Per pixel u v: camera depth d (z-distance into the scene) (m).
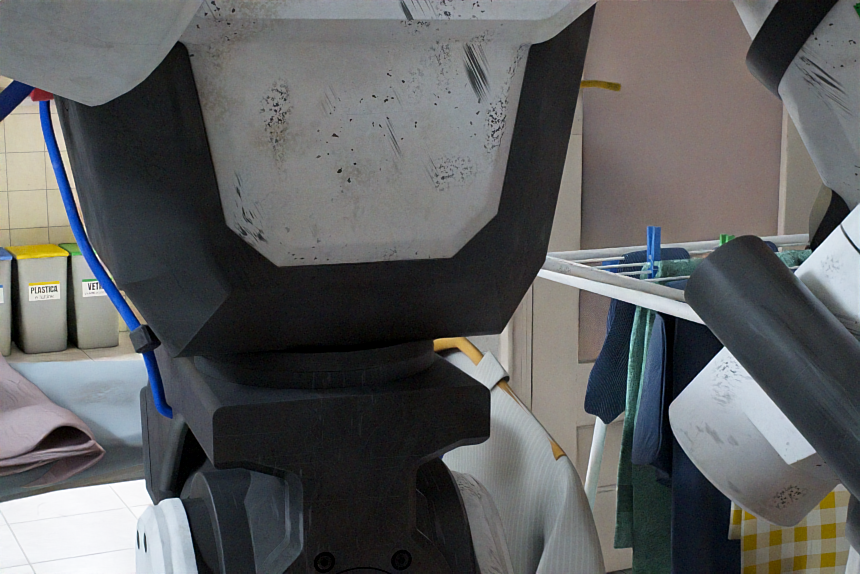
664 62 3.075
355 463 0.634
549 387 3.055
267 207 0.573
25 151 5.633
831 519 1.534
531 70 0.611
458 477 0.728
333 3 0.557
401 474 0.643
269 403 0.616
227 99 0.561
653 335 1.543
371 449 0.636
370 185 0.586
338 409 0.627
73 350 5.554
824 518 1.534
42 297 5.458
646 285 1.303
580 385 3.089
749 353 0.470
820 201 0.766
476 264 0.618
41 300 5.459
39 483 1.009
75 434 1.041
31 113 5.621
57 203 5.719
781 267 0.479
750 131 3.204
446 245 0.605
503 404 1.394
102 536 3.459
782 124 3.239
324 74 0.571
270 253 0.585
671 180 3.131
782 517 0.516
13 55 0.140
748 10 0.727
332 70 0.572
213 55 0.557
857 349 0.457
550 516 1.335
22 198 5.656
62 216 5.735
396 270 0.606
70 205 0.741
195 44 0.558
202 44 0.555
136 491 3.806
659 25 3.055
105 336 5.592
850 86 0.711
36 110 5.627
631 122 3.062
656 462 1.608
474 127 0.596
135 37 0.136
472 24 0.579
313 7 0.555
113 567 3.254
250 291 0.588
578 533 1.308
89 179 0.616
